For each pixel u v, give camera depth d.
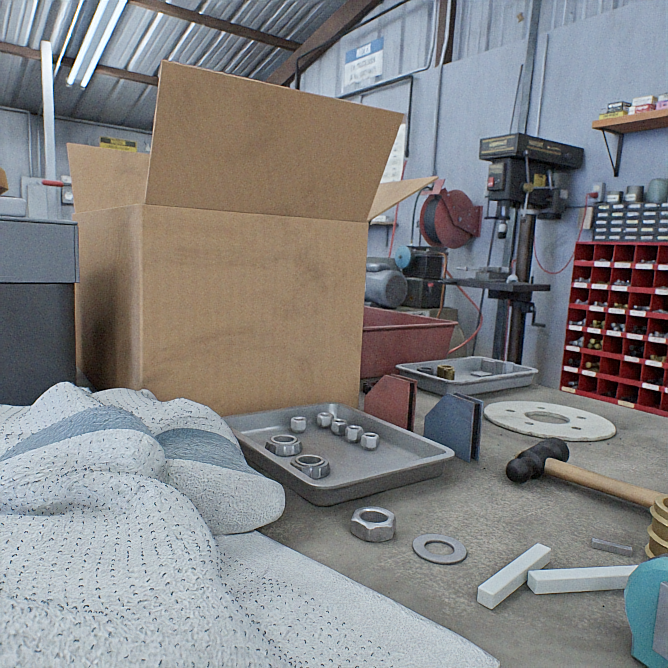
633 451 0.791
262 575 0.440
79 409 0.491
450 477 0.665
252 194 0.743
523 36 3.795
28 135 6.732
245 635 0.298
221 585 0.329
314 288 0.828
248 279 0.770
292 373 0.830
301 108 0.702
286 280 0.802
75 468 0.419
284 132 0.711
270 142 0.710
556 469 0.651
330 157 0.763
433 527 0.542
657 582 0.358
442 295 3.644
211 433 0.516
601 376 3.027
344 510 0.567
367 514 0.537
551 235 3.564
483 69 3.931
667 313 2.761
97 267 0.918
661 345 2.937
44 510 0.401
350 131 0.753
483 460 0.725
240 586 0.426
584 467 0.720
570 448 0.789
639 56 3.096
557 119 3.498
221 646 0.285
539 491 0.638
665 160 3.011
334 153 0.762
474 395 1.060
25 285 0.659
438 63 4.284
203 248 0.731
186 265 0.722
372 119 0.757
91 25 5.024
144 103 6.844
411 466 0.614
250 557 0.465
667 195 2.923
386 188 1.000
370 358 1.137
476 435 0.720
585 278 3.212
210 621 0.292
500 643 0.386
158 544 0.358
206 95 0.641
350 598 0.417
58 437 0.433
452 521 0.556
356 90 5.094
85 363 1.053
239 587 0.424
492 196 3.169
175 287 0.719
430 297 3.724
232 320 0.767
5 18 5.116
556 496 0.628
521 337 3.390
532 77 3.625
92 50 5.456
